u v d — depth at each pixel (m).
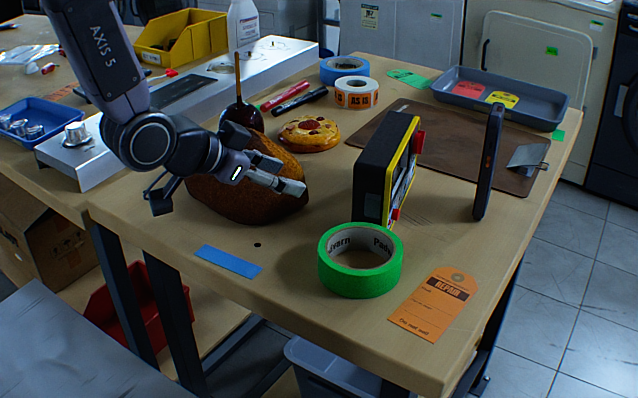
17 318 0.755
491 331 1.352
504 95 1.063
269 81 1.211
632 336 1.591
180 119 0.509
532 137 0.907
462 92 1.071
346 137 0.914
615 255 1.966
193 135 0.489
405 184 0.733
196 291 1.607
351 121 0.966
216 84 1.108
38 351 0.701
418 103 1.025
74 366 0.683
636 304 1.719
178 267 0.687
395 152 0.654
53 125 1.089
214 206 0.709
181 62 1.367
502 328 1.693
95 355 0.703
